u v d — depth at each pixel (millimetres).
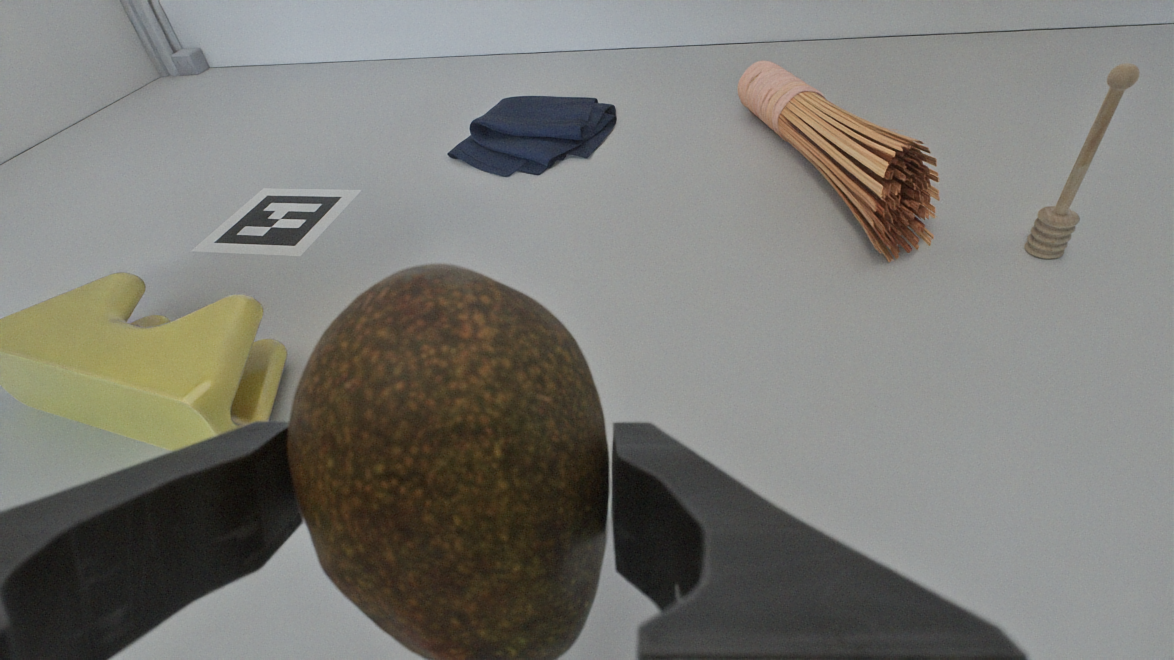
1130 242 379
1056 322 335
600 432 139
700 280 395
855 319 353
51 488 321
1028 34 644
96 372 305
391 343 120
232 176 586
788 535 94
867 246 403
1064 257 375
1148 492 258
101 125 731
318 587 265
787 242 415
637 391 329
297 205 528
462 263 437
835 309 361
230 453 126
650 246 428
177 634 256
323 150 609
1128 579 233
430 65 770
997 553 246
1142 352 314
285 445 141
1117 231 388
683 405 319
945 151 483
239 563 127
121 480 113
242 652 247
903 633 72
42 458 338
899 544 252
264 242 487
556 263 425
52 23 715
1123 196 415
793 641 71
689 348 350
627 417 317
